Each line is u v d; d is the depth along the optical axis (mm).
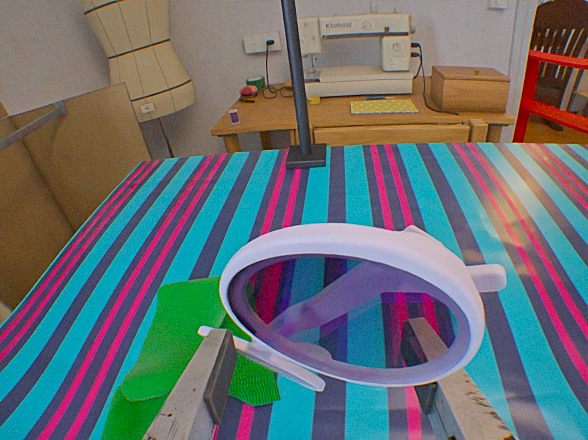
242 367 215
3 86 710
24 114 696
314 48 975
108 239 372
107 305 281
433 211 342
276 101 1088
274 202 394
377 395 191
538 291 231
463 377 72
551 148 429
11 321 265
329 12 1113
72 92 984
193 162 521
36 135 737
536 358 184
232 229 360
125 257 339
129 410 185
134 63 965
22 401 196
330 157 473
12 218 721
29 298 292
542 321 207
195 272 309
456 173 399
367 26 904
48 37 841
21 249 748
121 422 175
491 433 53
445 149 457
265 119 946
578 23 1777
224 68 1300
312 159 449
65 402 194
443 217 331
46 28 829
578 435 143
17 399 197
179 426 63
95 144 737
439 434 68
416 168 421
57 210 904
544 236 282
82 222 938
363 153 472
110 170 786
